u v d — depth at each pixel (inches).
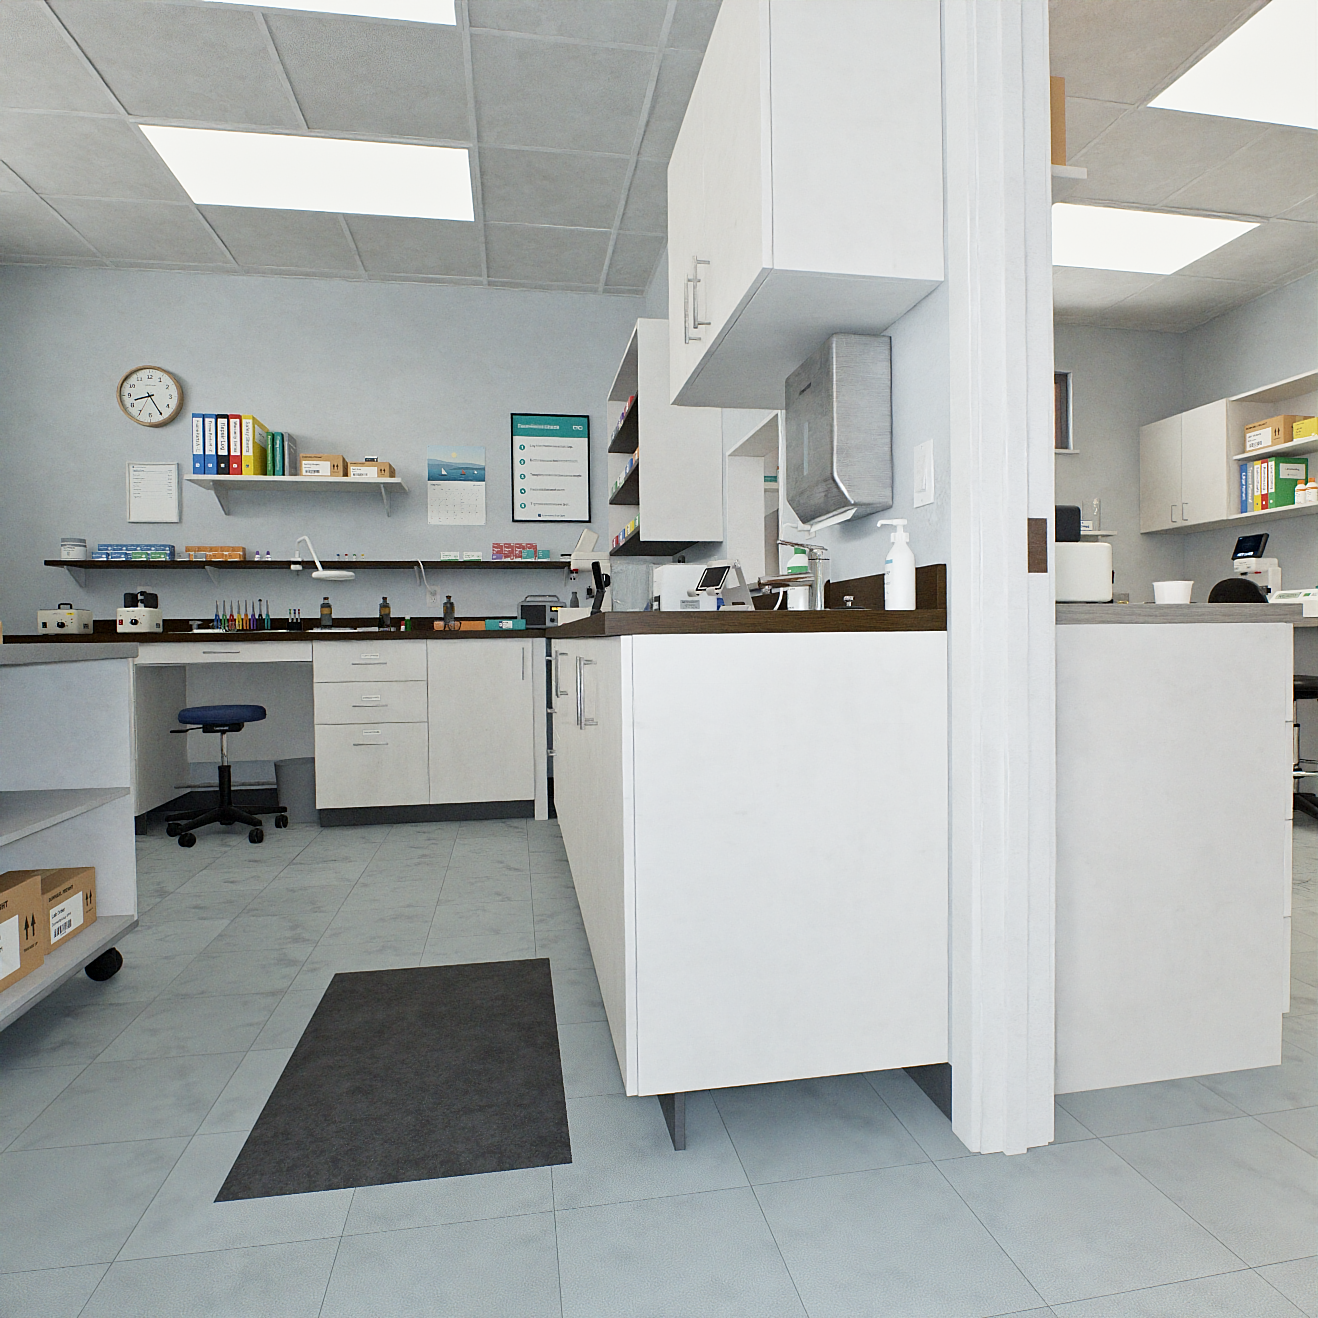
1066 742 60.03
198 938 94.53
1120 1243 45.31
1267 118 117.71
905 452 62.97
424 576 165.59
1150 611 61.06
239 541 167.88
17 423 160.41
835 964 56.16
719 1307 41.48
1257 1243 44.97
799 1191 50.27
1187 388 203.62
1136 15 98.40
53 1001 77.80
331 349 170.29
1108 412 201.39
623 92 112.45
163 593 165.57
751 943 55.11
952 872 55.84
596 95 113.00
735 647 54.58
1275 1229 46.00
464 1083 62.46
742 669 54.69
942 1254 44.83
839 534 76.00
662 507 116.26
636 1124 57.55
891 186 55.92
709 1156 53.85
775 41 54.36
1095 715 60.41
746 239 58.08
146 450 164.56
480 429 175.75
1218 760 62.30
